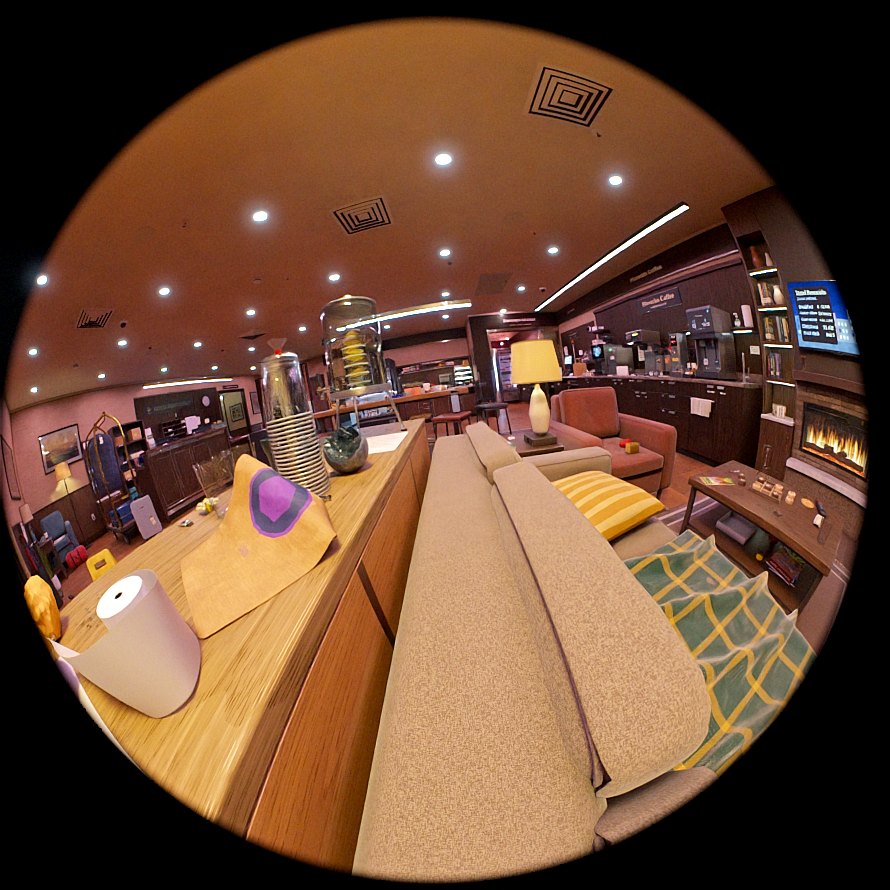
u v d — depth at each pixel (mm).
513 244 2347
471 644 163
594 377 3683
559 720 79
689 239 1109
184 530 256
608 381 3311
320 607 150
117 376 1851
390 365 6650
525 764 55
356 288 3192
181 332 2190
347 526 255
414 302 4354
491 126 590
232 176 521
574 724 68
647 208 1017
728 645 138
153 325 1555
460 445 815
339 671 140
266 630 114
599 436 1753
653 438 1323
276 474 241
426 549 310
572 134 501
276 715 63
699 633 221
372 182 1120
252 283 2041
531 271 3183
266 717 56
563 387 5216
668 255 1591
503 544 293
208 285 1606
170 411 3684
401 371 7053
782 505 303
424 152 862
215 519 295
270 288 2345
